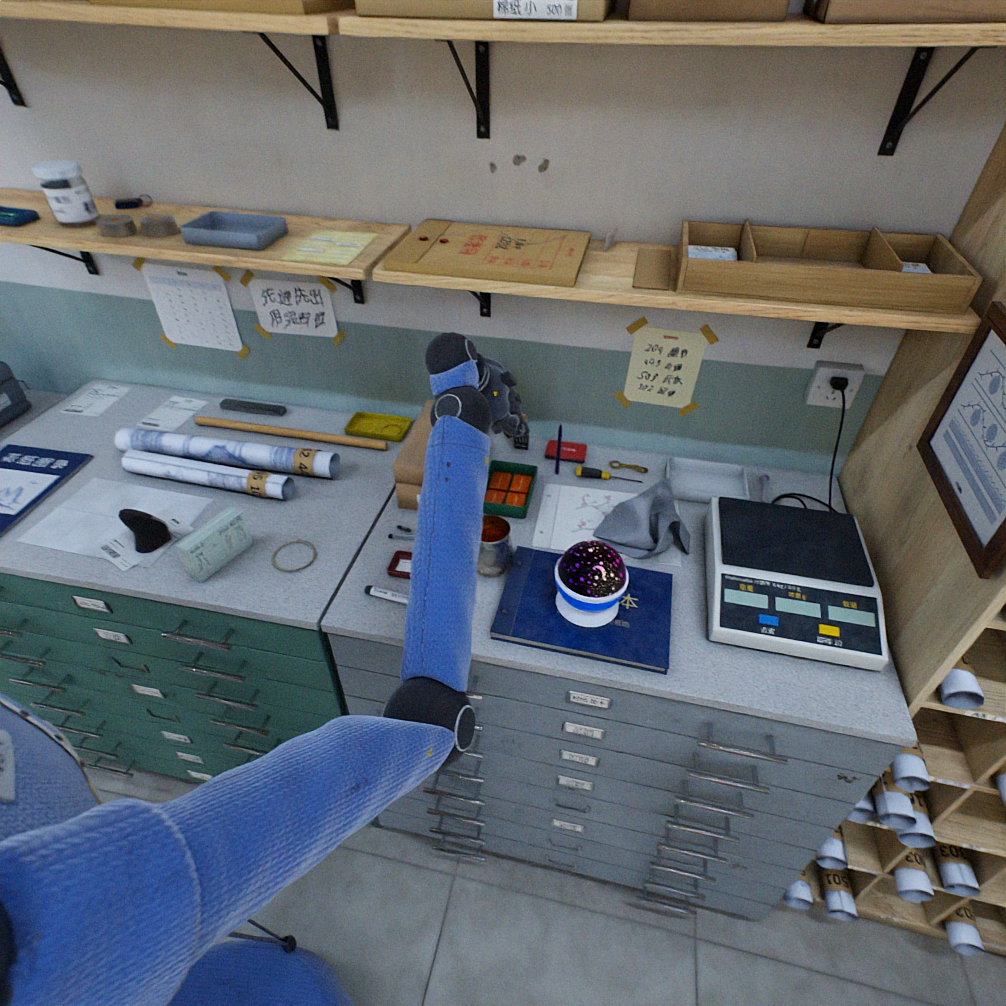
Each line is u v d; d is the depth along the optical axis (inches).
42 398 68.58
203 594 45.36
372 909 61.41
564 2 32.14
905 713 38.51
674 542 49.67
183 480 54.42
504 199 47.92
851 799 42.84
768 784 44.14
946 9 29.56
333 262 43.79
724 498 48.43
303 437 59.86
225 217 48.79
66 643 53.67
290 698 51.49
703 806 44.64
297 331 59.38
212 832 18.01
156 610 47.15
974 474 35.03
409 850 65.39
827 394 50.77
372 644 43.82
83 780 25.35
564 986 56.99
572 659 41.21
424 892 62.50
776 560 43.36
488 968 57.93
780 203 44.16
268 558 48.14
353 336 58.55
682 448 58.46
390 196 49.67
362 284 54.99
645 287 40.55
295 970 51.91
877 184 42.32
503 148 45.73
